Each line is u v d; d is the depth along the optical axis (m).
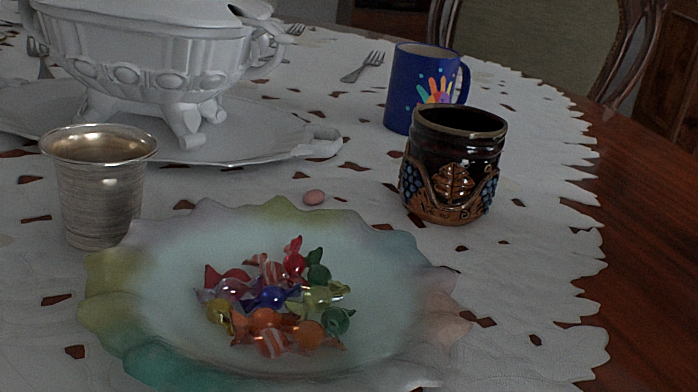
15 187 0.571
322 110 0.879
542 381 0.422
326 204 0.617
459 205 0.583
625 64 4.138
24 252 0.482
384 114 0.848
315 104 0.900
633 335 0.484
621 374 0.440
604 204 0.703
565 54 1.542
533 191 0.710
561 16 1.545
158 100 0.658
